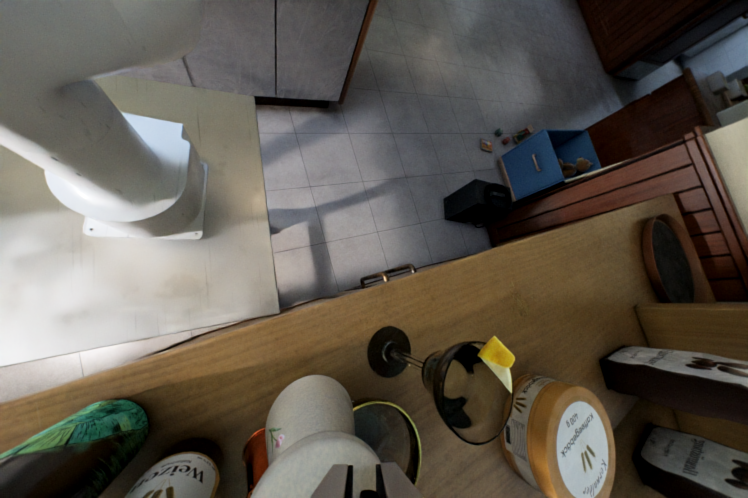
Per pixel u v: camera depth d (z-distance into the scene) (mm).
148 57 161
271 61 988
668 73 4581
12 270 272
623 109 1704
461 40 2087
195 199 328
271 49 941
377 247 1369
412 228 1493
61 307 282
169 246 334
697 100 1411
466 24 2166
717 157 850
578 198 1224
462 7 2193
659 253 739
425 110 1741
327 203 1300
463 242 1641
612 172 1089
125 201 260
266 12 818
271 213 1173
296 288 1152
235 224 372
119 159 213
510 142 2086
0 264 269
